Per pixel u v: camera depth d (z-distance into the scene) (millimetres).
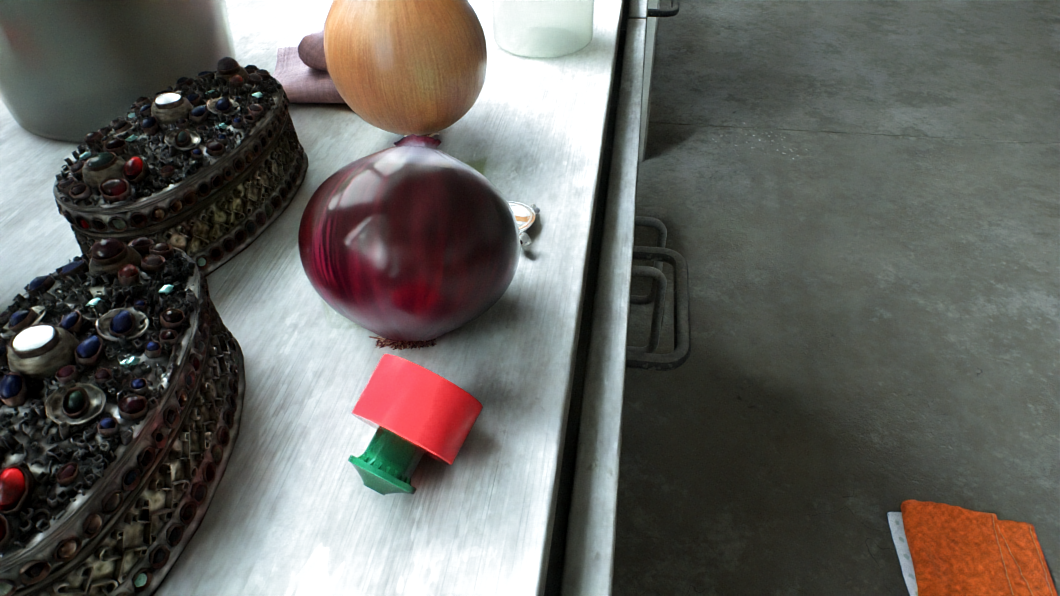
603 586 216
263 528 209
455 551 203
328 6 543
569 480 264
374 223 218
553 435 233
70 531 168
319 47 406
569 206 334
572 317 276
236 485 221
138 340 204
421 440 199
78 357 195
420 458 212
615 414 267
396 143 248
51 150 381
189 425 207
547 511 213
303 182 353
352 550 204
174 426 199
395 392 202
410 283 221
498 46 480
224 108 311
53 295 223
